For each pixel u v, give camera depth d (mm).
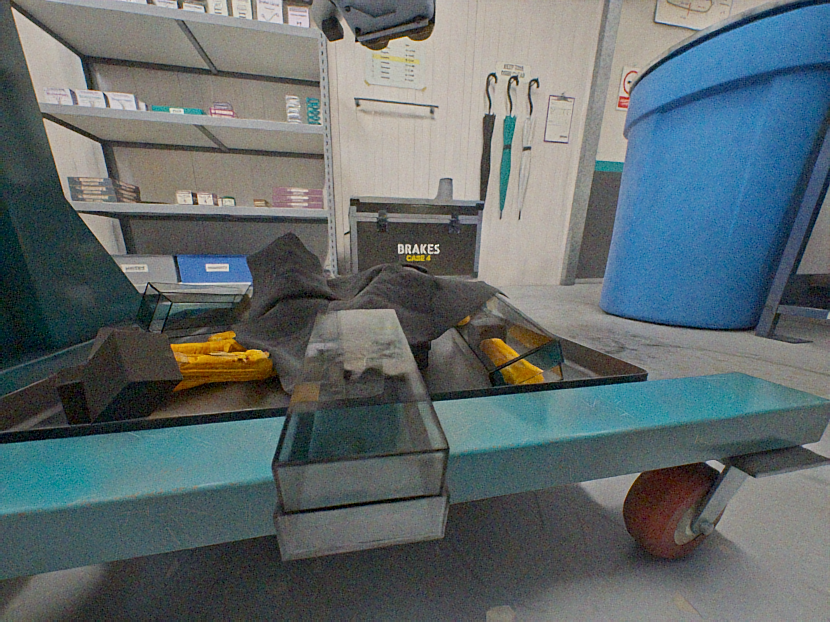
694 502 234
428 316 322
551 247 2440
